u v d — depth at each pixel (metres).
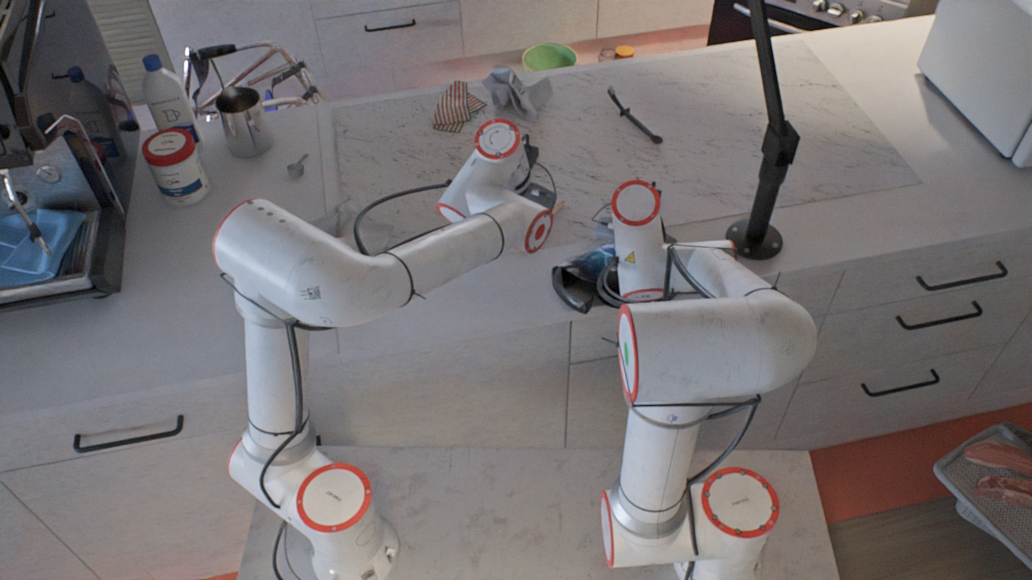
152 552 1.975
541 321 1.615
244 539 2.021
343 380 1.631
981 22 1.848
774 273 1.663
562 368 1.760
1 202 1.605
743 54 2.192
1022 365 2.220
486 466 1.506
